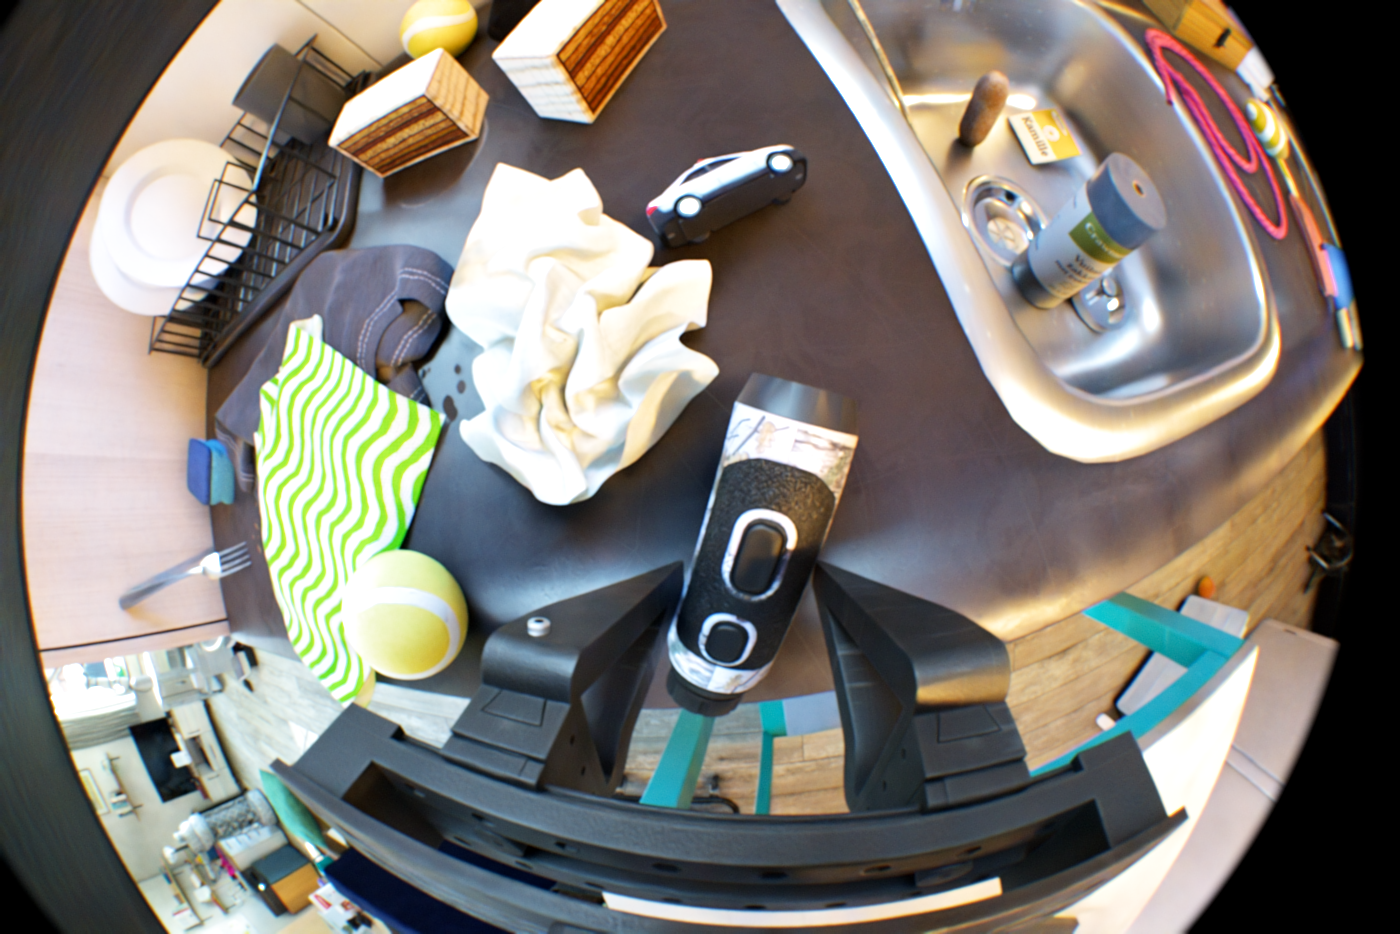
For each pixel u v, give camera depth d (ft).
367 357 0.768
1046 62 0.543
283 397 0.777
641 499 0.625
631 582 0.373
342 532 0.773
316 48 0.785
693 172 0.541
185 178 0.807
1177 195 0.327
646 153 0.650
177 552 1.024
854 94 0.523
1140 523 0.337
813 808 2.988
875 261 0.525
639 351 0.628
